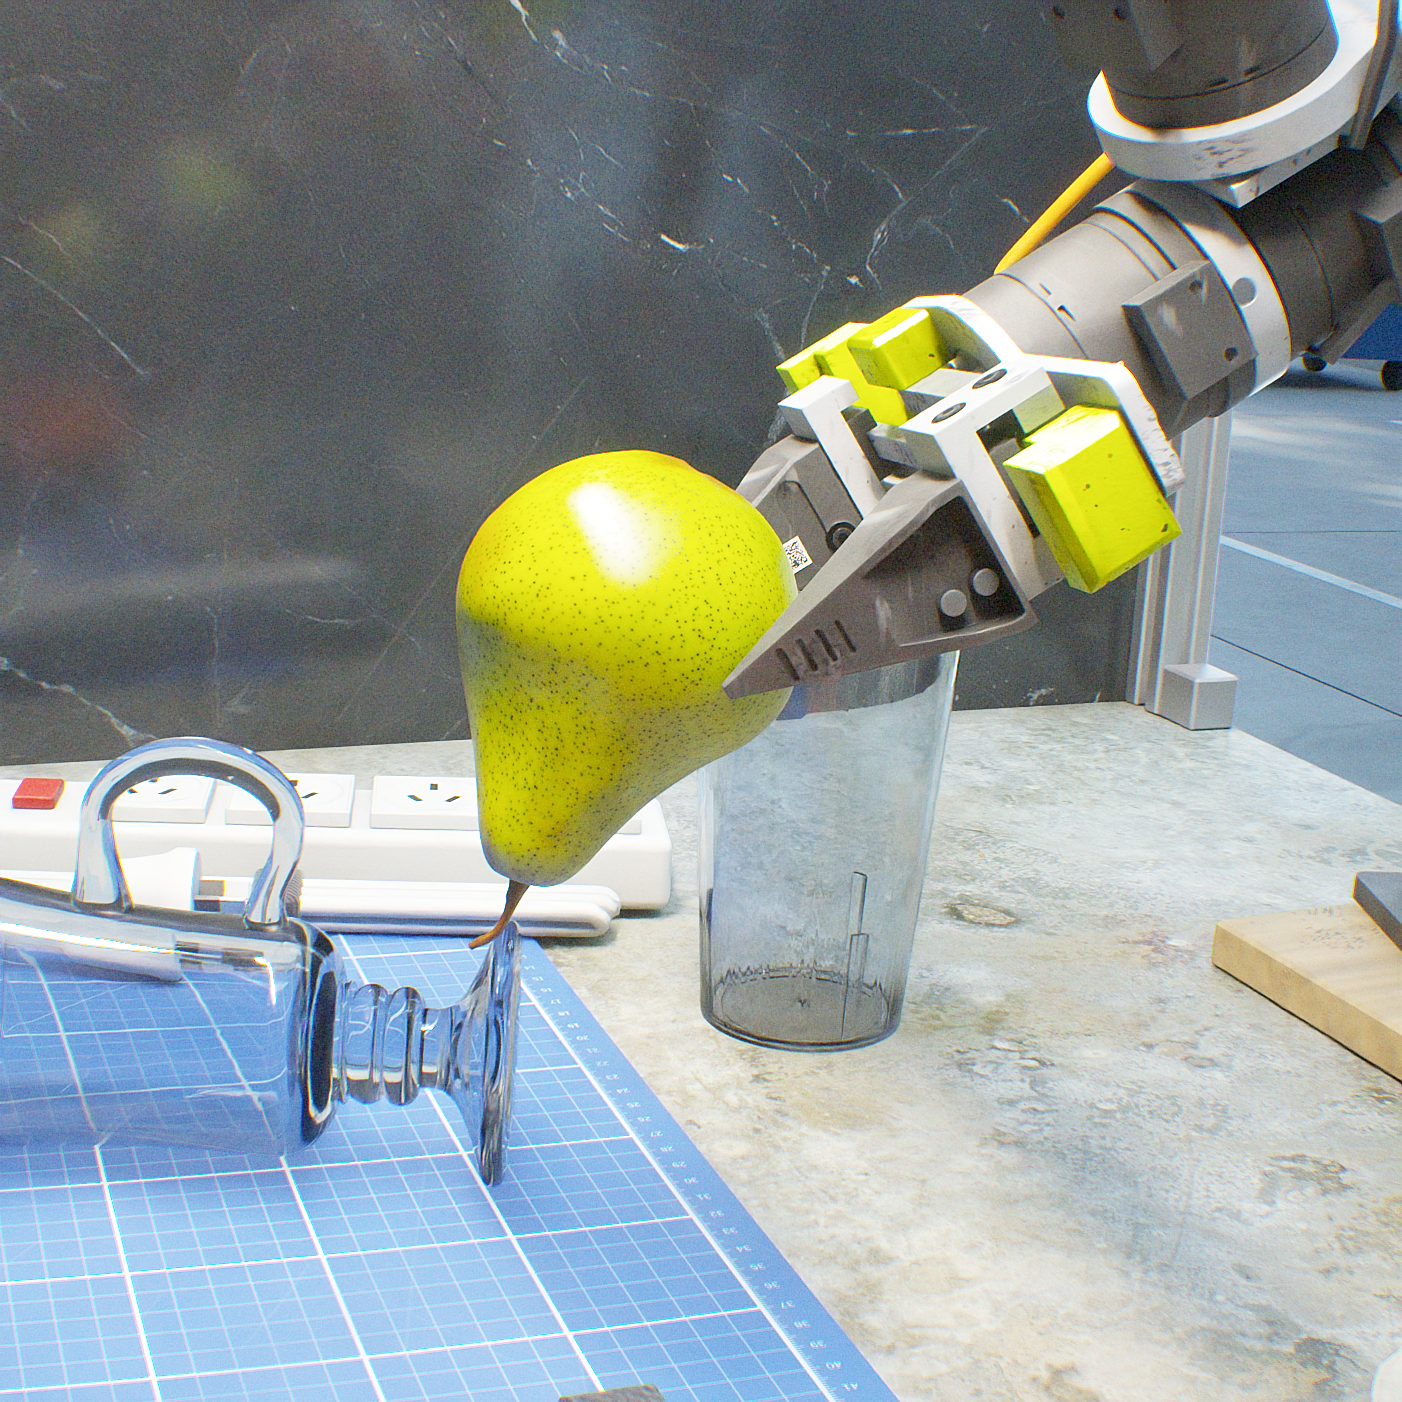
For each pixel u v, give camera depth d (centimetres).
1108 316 48.9
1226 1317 55.5
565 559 46.7
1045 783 101.0
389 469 97.9
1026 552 45.6
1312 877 90.0
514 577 47.1
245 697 98.1
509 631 47.3
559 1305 54.3
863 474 55.0
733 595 47.1
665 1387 50.9
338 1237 56.8
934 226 104.9
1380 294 49.8
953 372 50.6
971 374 49.5
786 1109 66.7
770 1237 58.9
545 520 47.4
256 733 98.7
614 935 79.9
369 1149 61.8
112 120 89.3
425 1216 58.3
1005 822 95.1
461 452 99.0
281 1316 52.8
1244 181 47.8
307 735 99.7
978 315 49.3
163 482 94.2
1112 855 91.5
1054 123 105.9
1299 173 49.6
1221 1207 61.5
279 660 98.3
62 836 78.3
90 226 90.1
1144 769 104.0
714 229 100.7
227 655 97.3
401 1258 56.0
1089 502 43.5
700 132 99.3
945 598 45.5
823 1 99.8
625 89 97.4
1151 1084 69.5
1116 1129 66.3
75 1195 57.8
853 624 45.7
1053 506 43.5
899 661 45.9
